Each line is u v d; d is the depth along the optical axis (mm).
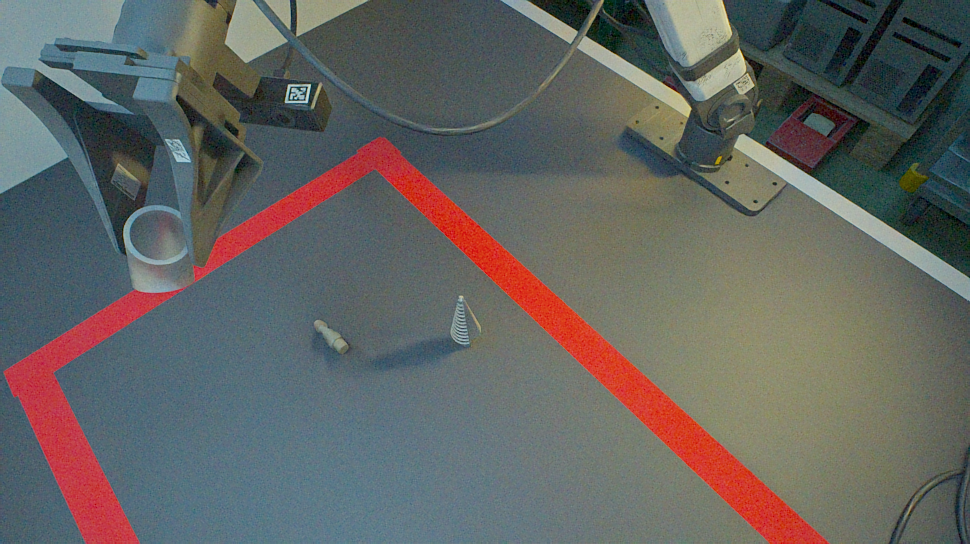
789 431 521
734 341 570
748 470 504
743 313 586
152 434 535
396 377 560
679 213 656
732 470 504
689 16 479
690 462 509
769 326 578
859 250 623
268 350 578
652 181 683
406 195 681
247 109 422
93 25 656
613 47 1874
